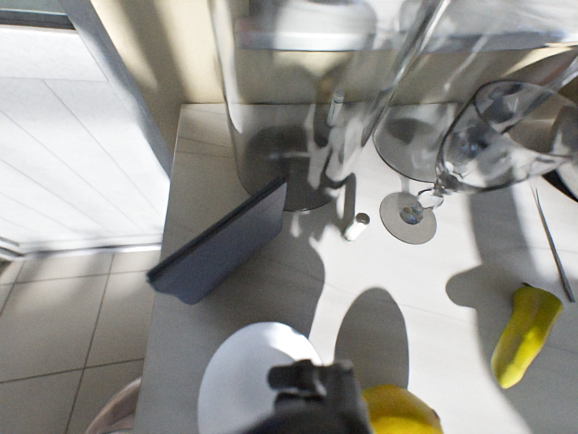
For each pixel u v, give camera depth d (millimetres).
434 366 218
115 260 1068
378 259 261
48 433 805
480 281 259
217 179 293
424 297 246
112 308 979
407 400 166
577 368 229
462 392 211
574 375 226
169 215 266
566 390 220
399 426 153
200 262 162
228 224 157
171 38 282
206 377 158
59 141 566
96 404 843
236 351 185
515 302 237
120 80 439
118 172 679
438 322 236
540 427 205
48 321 944
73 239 1015
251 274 243
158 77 320
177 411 189
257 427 63
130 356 909
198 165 300
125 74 405
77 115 511
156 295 227
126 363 899
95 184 715
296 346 182
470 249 276
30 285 999
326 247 263
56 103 484
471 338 232
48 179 676
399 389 176
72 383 864
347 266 255
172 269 142
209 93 348
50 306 968
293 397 125
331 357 214
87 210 834
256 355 199
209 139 322
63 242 1006
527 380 220
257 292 235
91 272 1037
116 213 872
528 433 203
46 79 444
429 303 244
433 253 270
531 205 313
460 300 248
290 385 121
